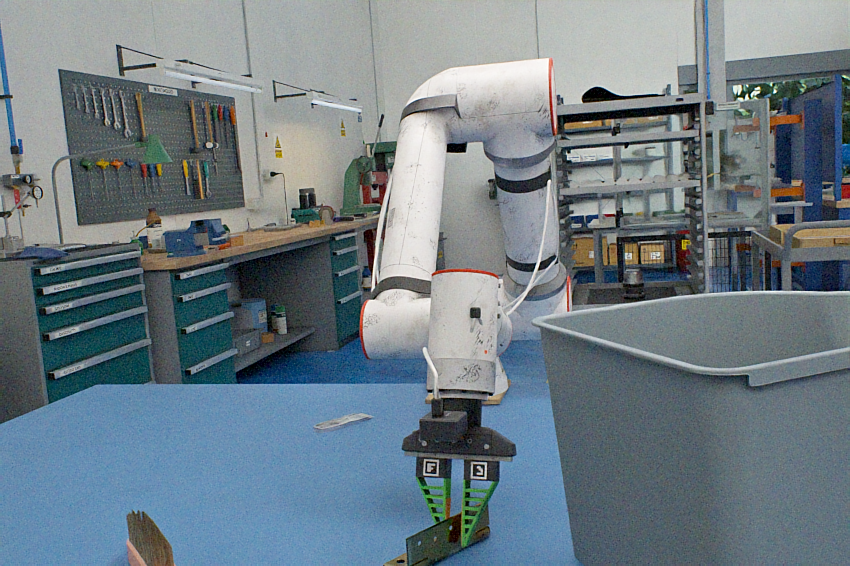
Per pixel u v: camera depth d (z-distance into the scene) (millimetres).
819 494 641
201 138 5557
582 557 850
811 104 4777
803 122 4796
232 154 5974
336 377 5055
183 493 1140
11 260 3040
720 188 8842
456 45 9372
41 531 1042
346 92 8416
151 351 3772
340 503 1064
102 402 1690
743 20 8562
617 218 4676
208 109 5573
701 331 923
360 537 958
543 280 1402
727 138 8717
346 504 1059
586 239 8937
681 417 638
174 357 3863
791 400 616
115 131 4644
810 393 623
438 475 903
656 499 696
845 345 867
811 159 4819
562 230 3058
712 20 8599
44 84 4120
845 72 8462
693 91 11433
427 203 1131
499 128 1209
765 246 3240
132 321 3639
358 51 8826
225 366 4249
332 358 5618
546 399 1479
